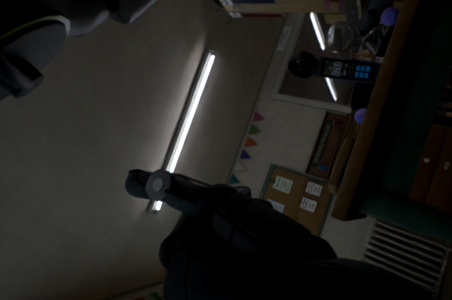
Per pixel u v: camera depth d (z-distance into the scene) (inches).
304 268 4.43
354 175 20.72
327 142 116.92
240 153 136.67
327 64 25.21
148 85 81.96
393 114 21.87
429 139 85.52
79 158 70.52
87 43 64.41
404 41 20.97
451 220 18.66
